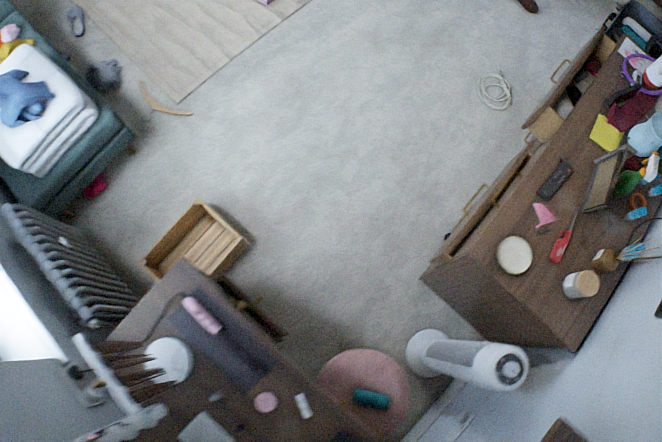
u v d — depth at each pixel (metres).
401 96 2.314
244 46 2.358
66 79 1.614
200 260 2.062
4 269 1.161
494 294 1.386
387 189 2.184
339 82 2.323
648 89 1.435
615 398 0.890
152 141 2.213
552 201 1.307
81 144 1.751
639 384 0.845
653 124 1.236
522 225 1.284
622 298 1.193
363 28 2.420
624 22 1.880
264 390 1.226
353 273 2.080
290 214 2.139
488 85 2.344
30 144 1.529
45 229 1.496
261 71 2.328
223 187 2.162
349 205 2.158
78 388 1.047
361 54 2.373
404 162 2.221
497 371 1.120
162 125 2.237
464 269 1.423
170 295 1.283
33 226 1.454
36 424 0.785
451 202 2.178
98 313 1.475
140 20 2.400
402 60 2.373
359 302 2.048
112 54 2.346
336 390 1.520
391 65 2.362
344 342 2.002
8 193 1.799
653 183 1.340
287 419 1.208
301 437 1.196
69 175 1.788
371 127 2.263
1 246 1.324
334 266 2.085
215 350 1.246
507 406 1.352
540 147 1.563
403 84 2.334
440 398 1.919
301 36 2.393
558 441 0.761
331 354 1.987
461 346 1.441
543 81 2.383
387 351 1.997
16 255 1.387
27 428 0.748
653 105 1.422
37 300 1.274
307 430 1.202
